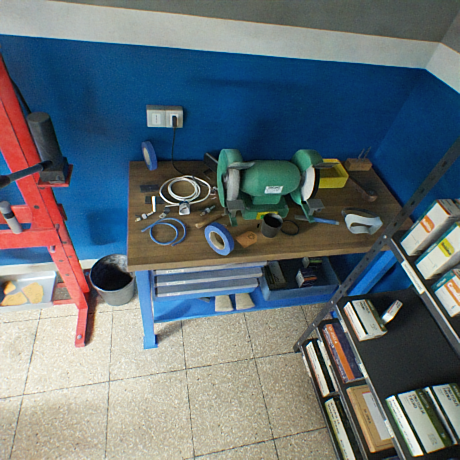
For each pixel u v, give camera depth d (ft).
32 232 4.141
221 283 4.604
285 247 4.155
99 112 4.260
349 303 4.452
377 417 4.333
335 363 4.877
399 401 3.649
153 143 4.786
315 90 4.639
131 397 5.251
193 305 5.887
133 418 5.058
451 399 3.753
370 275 5.570
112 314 6.146
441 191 4.552
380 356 4.197
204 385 5.537
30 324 5.796
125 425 4.981
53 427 4.830
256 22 3.797
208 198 4.566
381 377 4.010
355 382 4.728
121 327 6.003
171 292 4.390
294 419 5.386
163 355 5.774
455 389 3.840
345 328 4.435
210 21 3.694
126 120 4.422
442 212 2.921
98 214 5.675
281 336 6.352
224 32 3.812
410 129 5.039
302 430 5.293
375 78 4.682
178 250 3.870
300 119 4.973
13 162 3.393
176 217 4.228
